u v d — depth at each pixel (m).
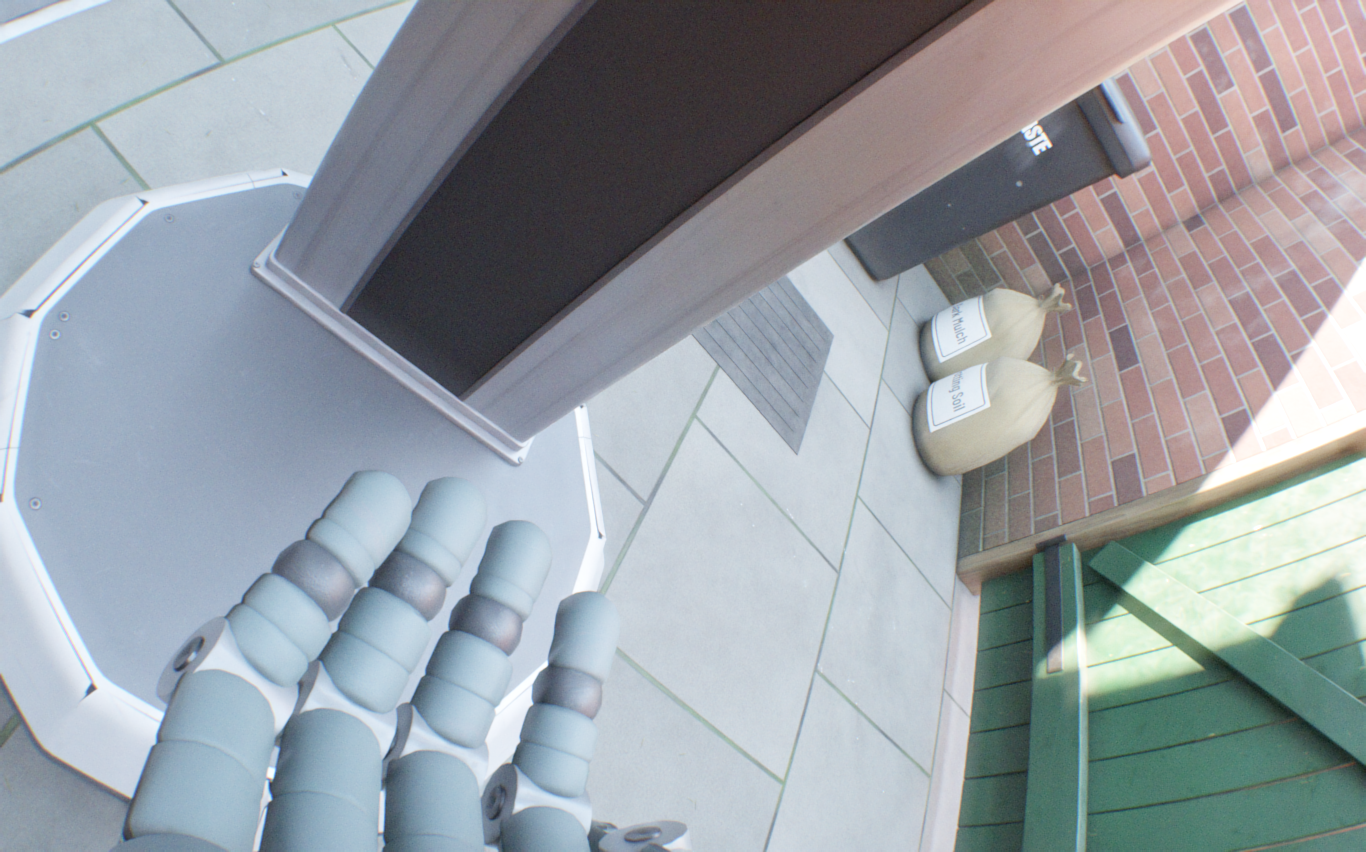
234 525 0.429
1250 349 1.460
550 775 0.115
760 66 0.325
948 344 2.025
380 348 0.548
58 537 0.342
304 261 0.494
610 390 1.106
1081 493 1.605
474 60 0.351
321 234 0.470
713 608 1.084
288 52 0.886
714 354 1.334
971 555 1.746
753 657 1.104
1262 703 0.957
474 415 0.588
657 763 0.897
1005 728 1.352
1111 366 1.839
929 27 0.291
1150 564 1.334
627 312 0.469
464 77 0.360
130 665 0.348
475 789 0.104
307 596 0.086
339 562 0.090
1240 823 0.844
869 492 1.565
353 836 0.074
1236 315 1.570
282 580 0.084
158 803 0.052
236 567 0.420
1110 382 1.797
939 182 1.768
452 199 0.426
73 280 0.394
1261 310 1.506
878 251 1.978
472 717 0.113
